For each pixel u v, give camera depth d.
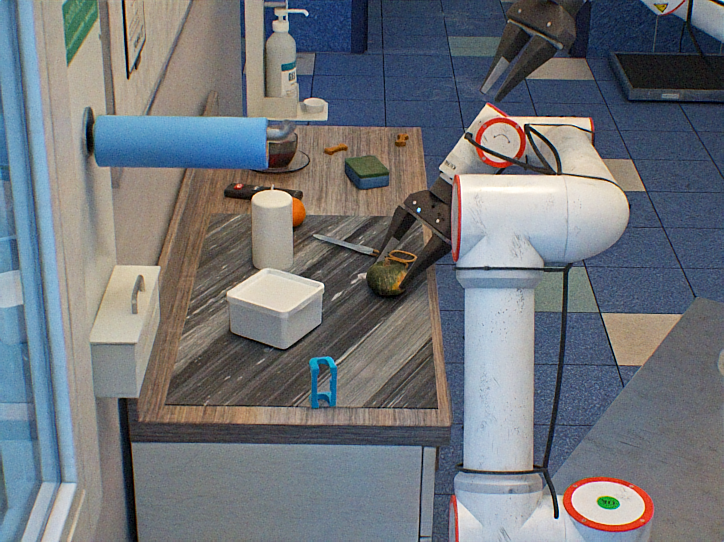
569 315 4.080
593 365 3.821
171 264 2.281
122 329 1.669
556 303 4.146
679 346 2.591
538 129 2.158
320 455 1.991
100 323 1.681
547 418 3.572
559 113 5.643
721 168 5.146
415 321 2.239
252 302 2.131
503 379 1.771
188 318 2.231
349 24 6.236
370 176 2.718
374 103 5.701
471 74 6.068
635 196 4.890
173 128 1.610
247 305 2.136
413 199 2.323
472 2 7.114
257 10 3.161
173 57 2.474
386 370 2.098
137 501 2.024
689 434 2.321
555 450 3.441
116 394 1.678
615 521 1.753
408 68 6.122
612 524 1.748
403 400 2.022
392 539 2.060
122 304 1.726
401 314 2.260
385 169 2.739
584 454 2.261
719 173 5.102
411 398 2.027
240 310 2.152
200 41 2.893
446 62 6.212
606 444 2.289
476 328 1.785
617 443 2.292
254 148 1.610
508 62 2.004
